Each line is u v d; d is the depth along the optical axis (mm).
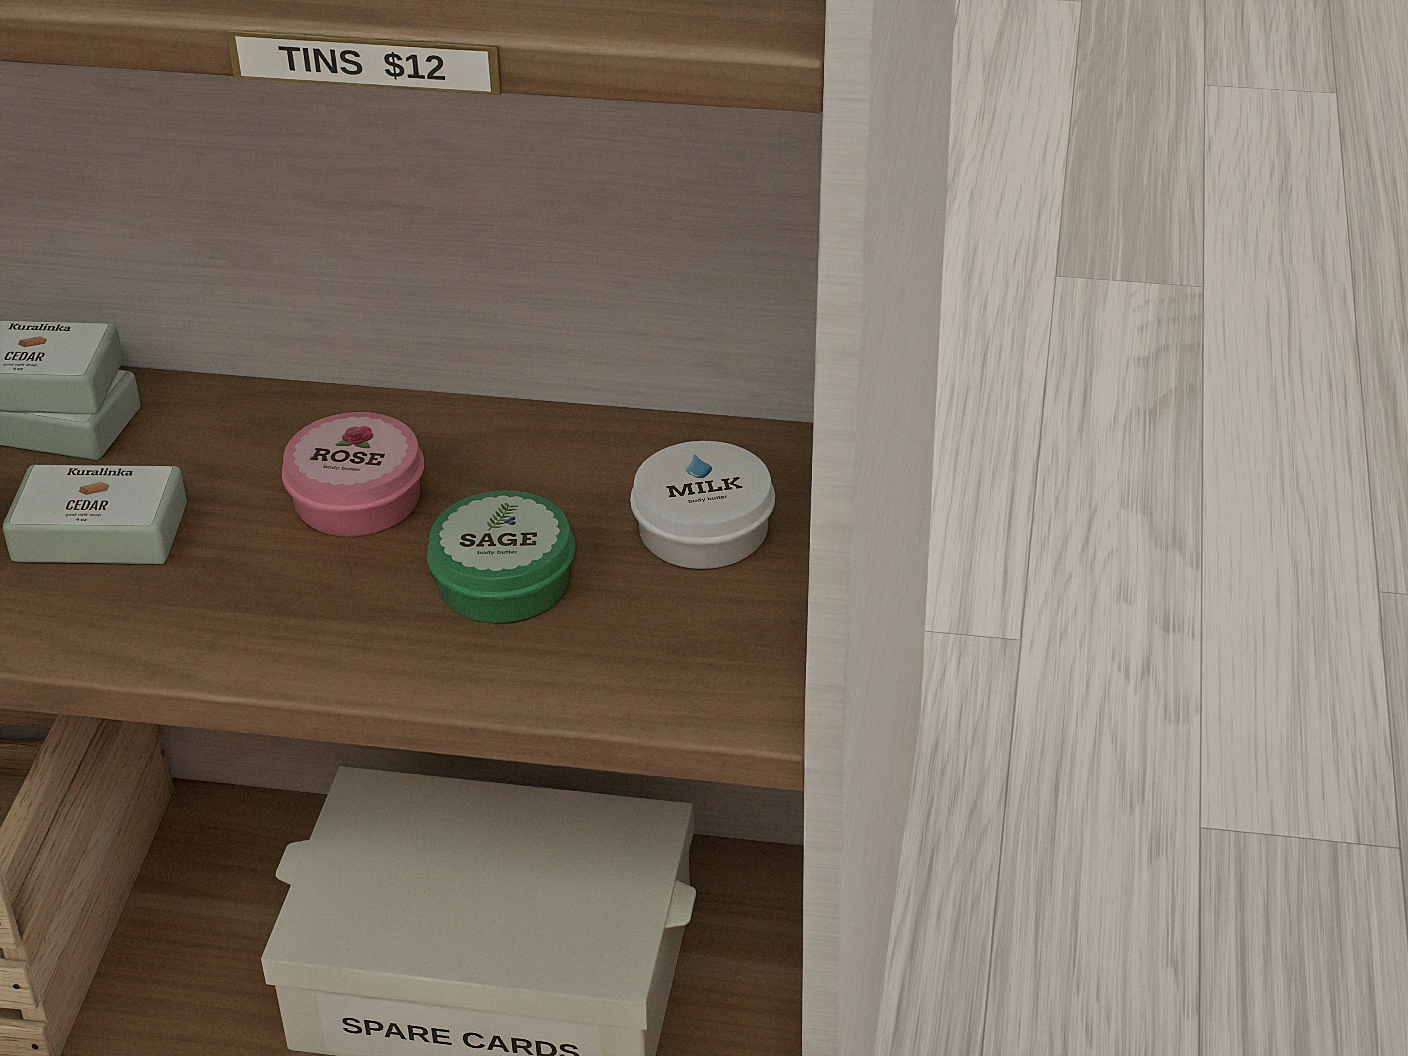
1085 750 1915
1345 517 2143
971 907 1785
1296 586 2069
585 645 1244
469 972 1421
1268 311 2407
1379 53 2836
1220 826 1846
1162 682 1976
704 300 1356
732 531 1274
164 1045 1496
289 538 1319
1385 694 1959
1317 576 2079
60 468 1328
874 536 1236
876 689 1361
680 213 1322
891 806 1630
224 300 1413
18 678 1234
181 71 1039
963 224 2551
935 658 2005
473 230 1352
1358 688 1966
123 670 1236
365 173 1340
